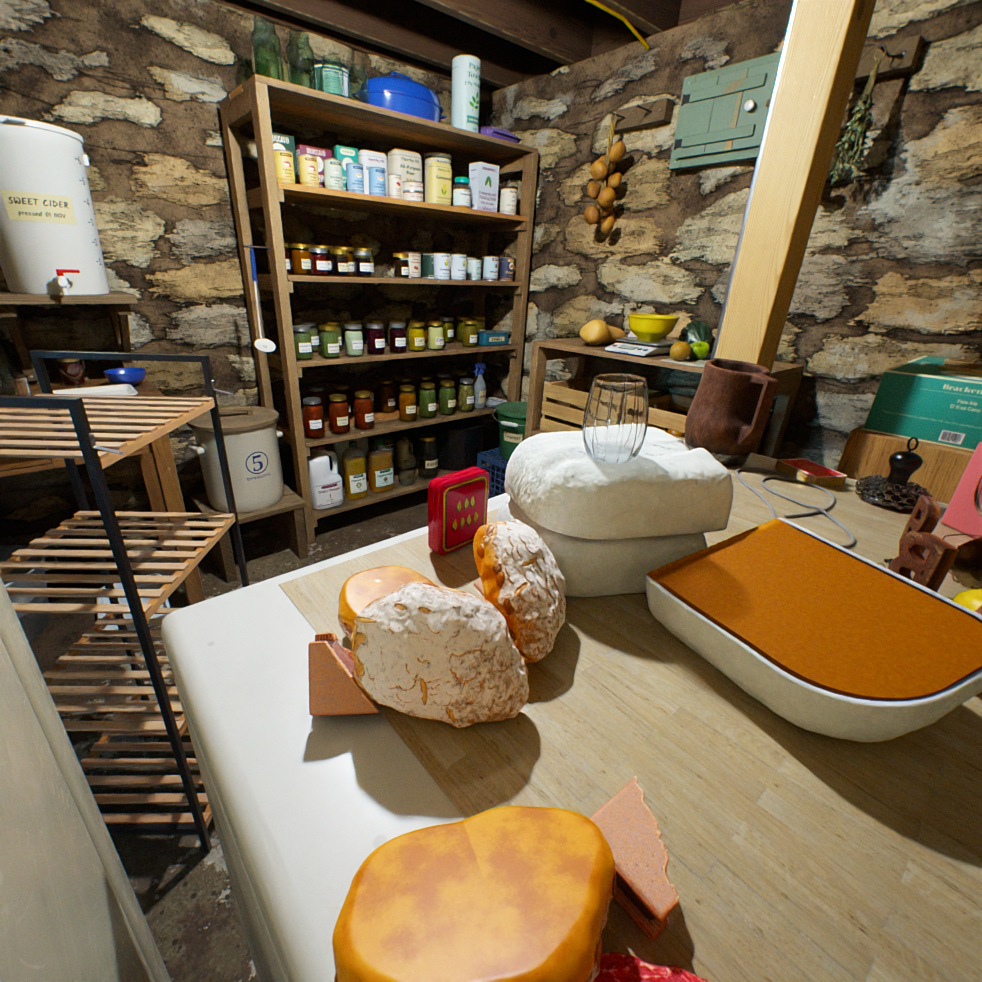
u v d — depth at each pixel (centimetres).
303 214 221.7
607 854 24.3
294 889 26.8
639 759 34.6
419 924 21.1
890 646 35.3
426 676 33.6
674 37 185.1
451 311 289.9
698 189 191.3
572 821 26.2
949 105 137.2
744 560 45.6
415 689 33.6
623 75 201.2
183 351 209.1
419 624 34.3
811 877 28.1
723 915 26.2
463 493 57.3
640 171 204.4
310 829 29.6
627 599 52.0
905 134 144.9
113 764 115.8
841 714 33.4
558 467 50.2
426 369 291.5
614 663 43.2
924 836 30.4
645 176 203.5
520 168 241.1
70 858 33.5
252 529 239.3
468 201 223.6
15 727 30.1
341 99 174.6
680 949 24.8
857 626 37.2
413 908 21.9
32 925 23.2
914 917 26.4
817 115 82.8
